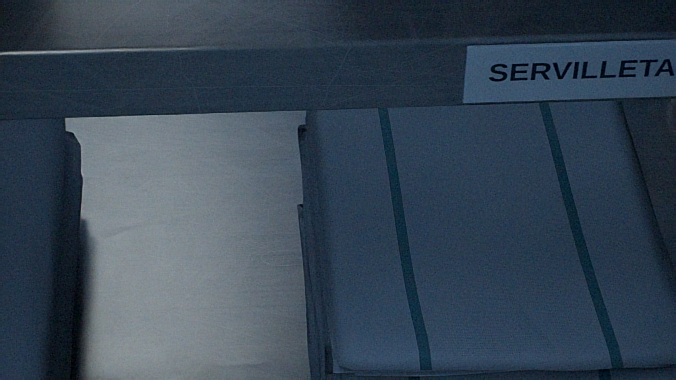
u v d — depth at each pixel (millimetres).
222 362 927
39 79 556
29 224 885
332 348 817
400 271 856
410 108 955
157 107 567
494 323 824
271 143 1072
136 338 940
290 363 927
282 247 998
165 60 554
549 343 815
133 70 556
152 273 980
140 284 973
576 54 561
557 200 900
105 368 922
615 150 929
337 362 802
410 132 940
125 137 1075
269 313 956
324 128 940
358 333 815
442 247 871
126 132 1079
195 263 987
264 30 559
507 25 563
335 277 849
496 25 563
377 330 818
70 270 917
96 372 920
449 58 562
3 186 906
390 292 843
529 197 901
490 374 817
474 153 928
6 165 919
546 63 563
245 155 1063
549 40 560
